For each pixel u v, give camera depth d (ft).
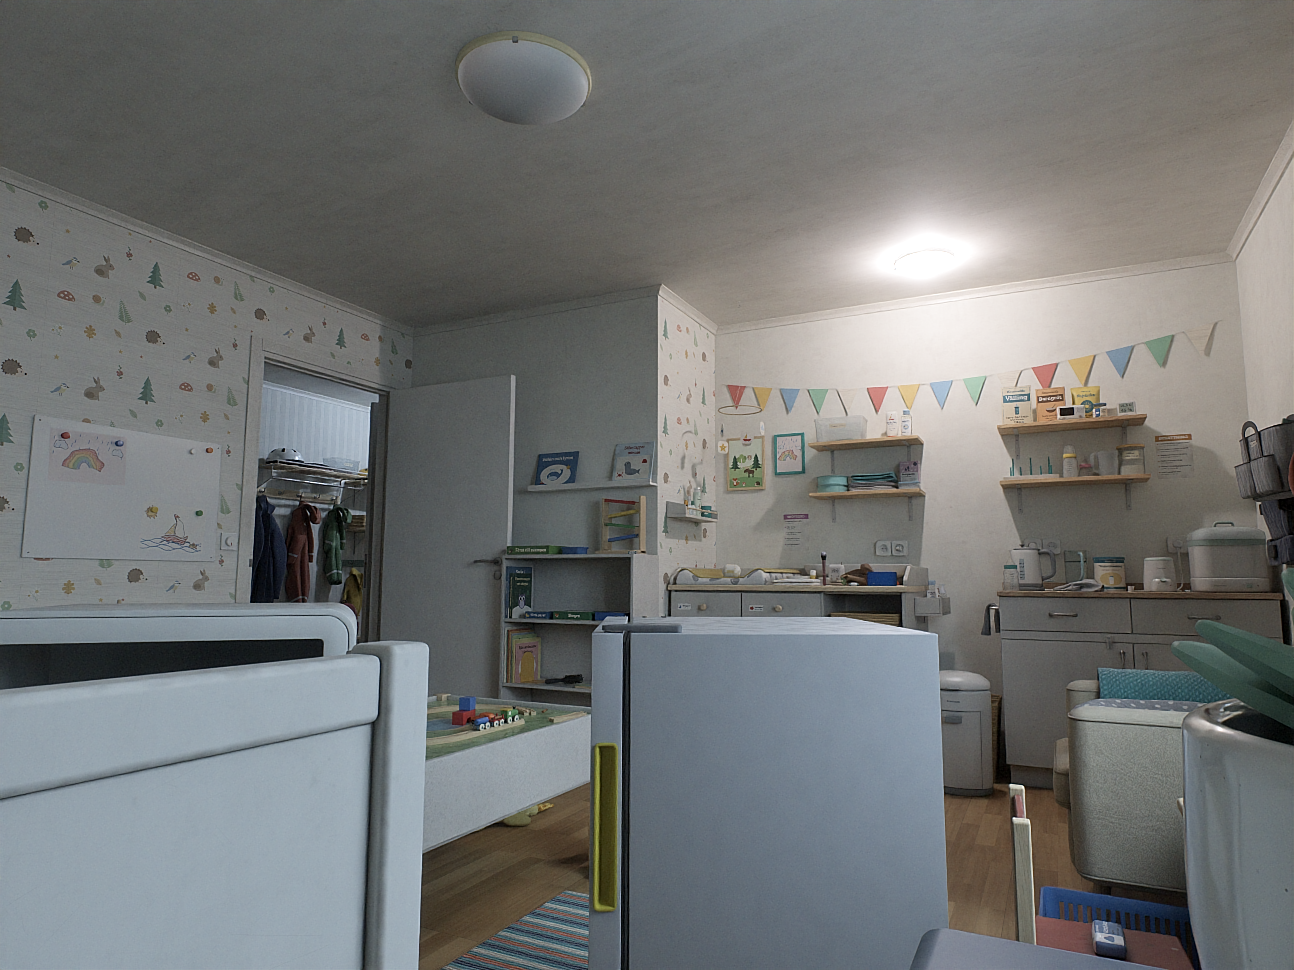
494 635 14.180
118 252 11.450
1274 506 10.124
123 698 1.265
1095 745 6.637
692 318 15.423
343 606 4.968
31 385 10.390
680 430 14.747
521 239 12.200
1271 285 10.689
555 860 8.767
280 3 7.214
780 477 15.547
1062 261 12.954
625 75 8.223
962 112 8.848
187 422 12.246
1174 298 12.888
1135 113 8.854
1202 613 11.091
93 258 11.144
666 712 3.398
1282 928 0.281
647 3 7.195
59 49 7.854
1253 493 9.679
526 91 8.021
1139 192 10.649
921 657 3.432
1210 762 0.323
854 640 3.437
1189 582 12.411
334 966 1.624
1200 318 12.701
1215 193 10.668
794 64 8.037
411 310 15.446
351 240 12.261
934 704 3.410
